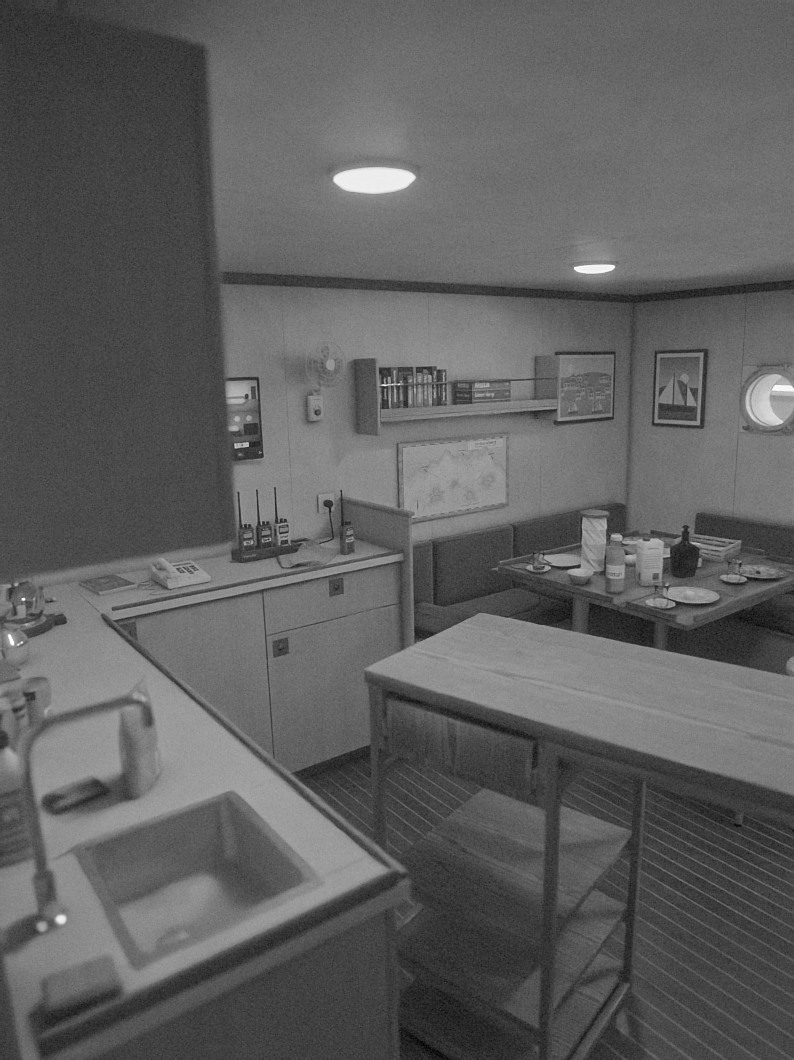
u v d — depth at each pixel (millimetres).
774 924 2222
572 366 4261
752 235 2380
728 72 1016
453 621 3434
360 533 3400
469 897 1708
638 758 1336
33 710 1602
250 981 1001
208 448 850
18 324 716
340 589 3018
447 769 1626
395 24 858
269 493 3278
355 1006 1124
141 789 1375
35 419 739
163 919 1236
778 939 2161
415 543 3755
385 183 1490
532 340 4063
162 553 838
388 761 1808
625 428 4649
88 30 709
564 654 1786
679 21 859
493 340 3899
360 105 1129
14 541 745
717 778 1250
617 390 4548
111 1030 879
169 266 792
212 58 937
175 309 803
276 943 1004
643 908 2316
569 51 943
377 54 942
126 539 812
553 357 3984
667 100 1128
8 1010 742
